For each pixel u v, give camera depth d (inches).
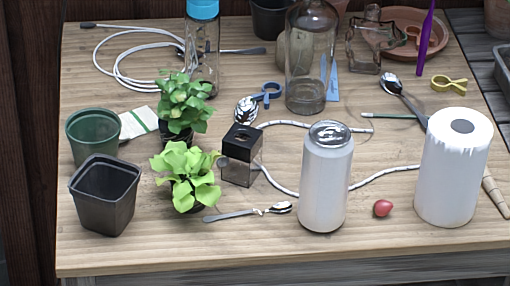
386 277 58.42
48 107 77.17
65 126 58.40
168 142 57.22
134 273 55.53
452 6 76.02
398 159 61.88
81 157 58.61
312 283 57.93
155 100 65.08
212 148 61.88
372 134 63.48
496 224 58.09
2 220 83.82
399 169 60.94
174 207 57.96
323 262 56.93
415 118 64.72
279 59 67.13
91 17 72.64
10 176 80.95
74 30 70.41
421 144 63.02
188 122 58.92
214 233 56.58
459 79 67.38
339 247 56.21
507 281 62.05
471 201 56.90
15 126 77.87
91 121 60.18
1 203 82.63
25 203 82.97
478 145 54.01
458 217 57.23
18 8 71.87
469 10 74.47
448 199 56.30
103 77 66.62
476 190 56.61
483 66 69.43
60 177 59.39
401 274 58.42
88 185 56.50
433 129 54.84
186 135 60.37
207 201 55.41
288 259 56.00
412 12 72.69
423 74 68.41
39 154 79.94
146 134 62.58
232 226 57.05
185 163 56.53
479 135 54.65
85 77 66.54
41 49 73.80
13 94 75.95
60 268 54.22
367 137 63.29
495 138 63.76
